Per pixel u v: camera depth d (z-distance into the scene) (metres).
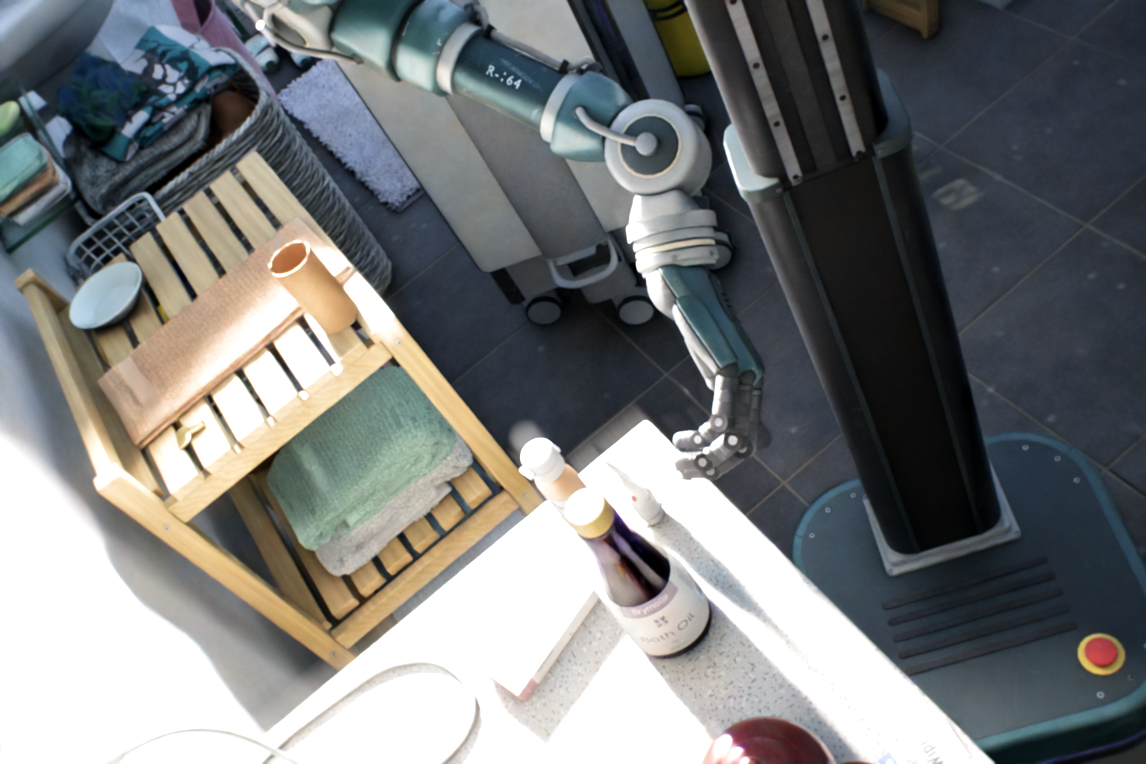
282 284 1.215
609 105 0.850
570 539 0.927
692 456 0.849
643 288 2.177
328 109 3.049
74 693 0.894
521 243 1.994
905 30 2.406
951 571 1.437
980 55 2.281
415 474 1.461
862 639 0.788
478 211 1.933
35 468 1.171
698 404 2.050
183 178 2.143
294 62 3.311
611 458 0.959
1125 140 2.026
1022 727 1.301
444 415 1.362
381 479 1.452
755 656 0.810
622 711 0.824
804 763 0.708
